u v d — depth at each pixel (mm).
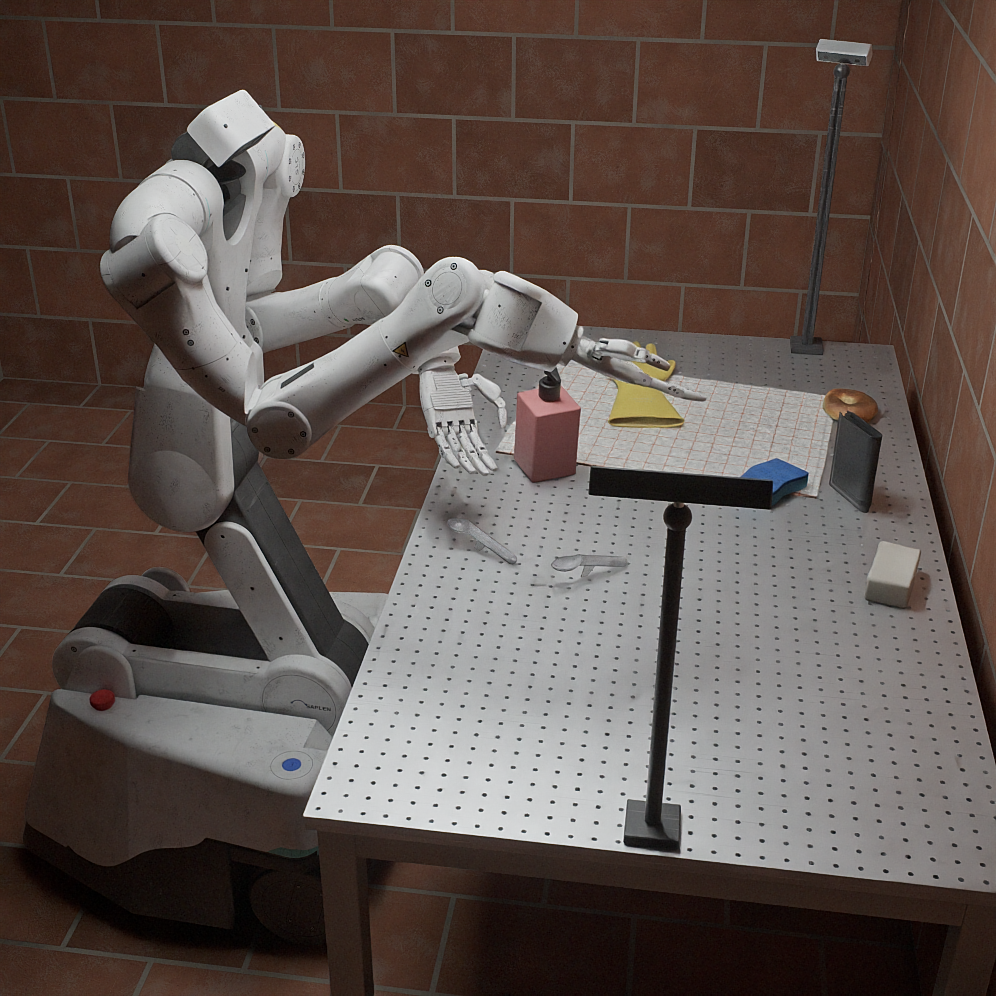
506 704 1698
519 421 2170
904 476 2197
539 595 1903
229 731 2198
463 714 1681
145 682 2280
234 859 2196
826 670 1759
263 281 2210
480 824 1517
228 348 1768
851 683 1736
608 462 2225
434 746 1629
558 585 1925
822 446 2275
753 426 2337
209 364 1759
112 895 2304
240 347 1786
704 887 1506
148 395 1997
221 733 2193
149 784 2192
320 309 2089
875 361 2577
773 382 2496
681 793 1561
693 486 1282
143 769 2187
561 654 1786
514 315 1681
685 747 1629
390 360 1752
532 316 1691
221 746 2166
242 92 1883
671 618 1361
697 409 2392
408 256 2024
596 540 2028
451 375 2026
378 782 1575
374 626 2465
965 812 1536
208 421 1998
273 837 2143
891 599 1877
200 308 1736
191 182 1796
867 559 1985
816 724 1666
